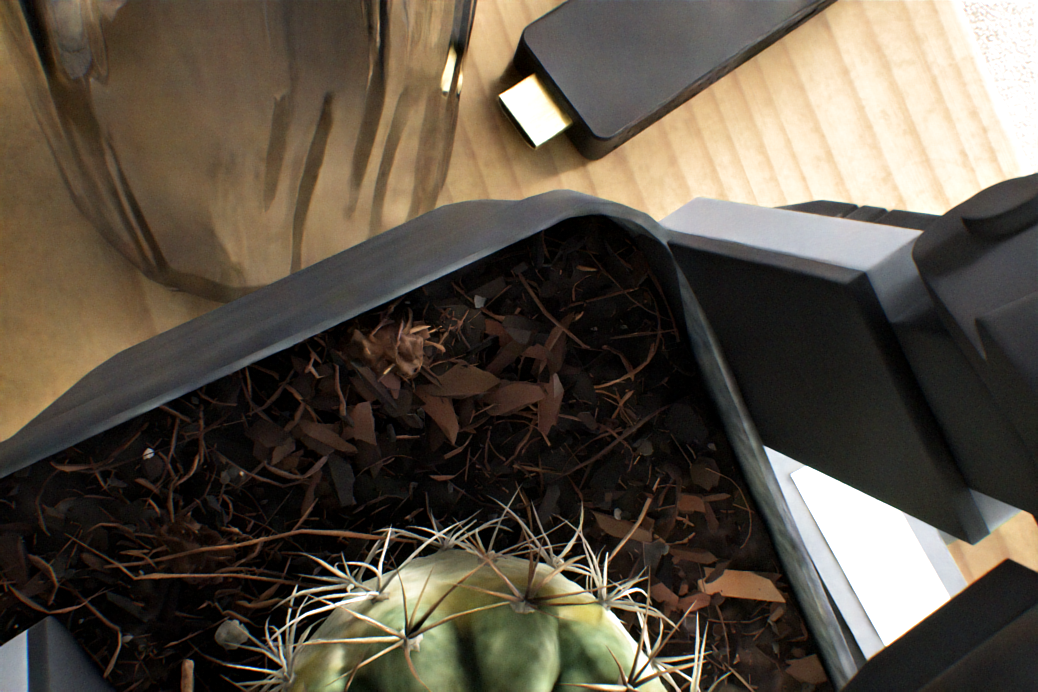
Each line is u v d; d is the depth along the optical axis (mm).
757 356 114
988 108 326
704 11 307
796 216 108
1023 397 64
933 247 88
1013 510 100
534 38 300
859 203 316
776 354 110
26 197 290
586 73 300
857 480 111
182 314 289
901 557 264
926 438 96
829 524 262
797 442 118
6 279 286
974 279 81
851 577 260
